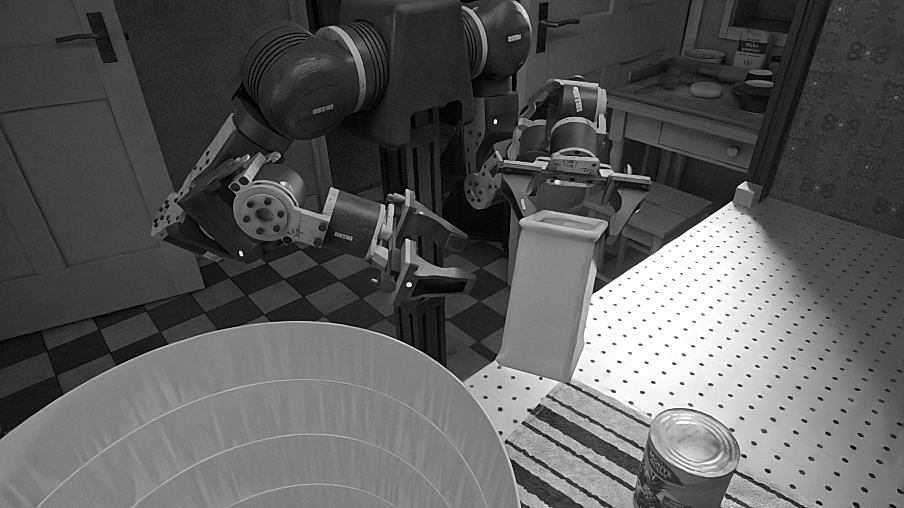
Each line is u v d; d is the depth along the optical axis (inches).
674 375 27.67
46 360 75.95
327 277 92.03
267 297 87.53
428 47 25.01
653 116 71.02
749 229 39.95
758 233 39.44
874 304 32.26
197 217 21.76
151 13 78.98
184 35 82.92
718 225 40.52
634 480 22.46
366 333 14.05
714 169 95.83
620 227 22.70
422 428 14.01
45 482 12.10
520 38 29.51
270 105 21.82
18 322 79.08
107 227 78.82
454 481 13.33
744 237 39.00
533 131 28.76
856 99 37.49
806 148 40.93
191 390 14.33
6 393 70.80
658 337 30.12
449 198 107.19
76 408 12.54
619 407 25.75
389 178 30.61
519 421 25.36
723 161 69.06
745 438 24.33
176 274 86.16
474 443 12.24
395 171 29.43
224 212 20.67
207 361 14.28
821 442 24.08
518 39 29.44
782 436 24.39
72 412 12.48
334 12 175.66
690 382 27.24
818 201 41.64
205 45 85.40
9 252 74.75
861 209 39.68
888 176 37.73
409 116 25.77
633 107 72.73
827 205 41.28
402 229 22.31
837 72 37.75
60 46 66.15
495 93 30.60
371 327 80.76
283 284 90.52
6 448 11.36
